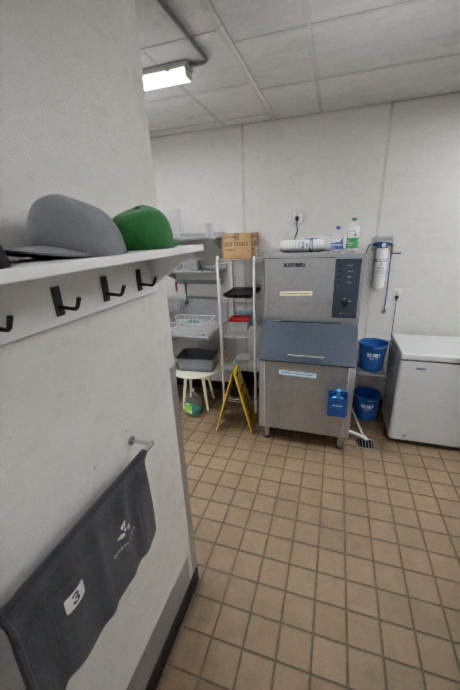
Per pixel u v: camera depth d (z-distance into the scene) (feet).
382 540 6.318
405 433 8.914
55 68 2.203
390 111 8.112
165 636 4.601
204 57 5.496
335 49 5.563
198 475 8.208
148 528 3.332
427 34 5.235
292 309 8.631
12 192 1.980
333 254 7.835
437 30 5.137
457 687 4.274
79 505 2.743
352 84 6.956
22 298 2.027
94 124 2.582
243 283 10.903
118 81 2.813
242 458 8.756
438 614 5.080
